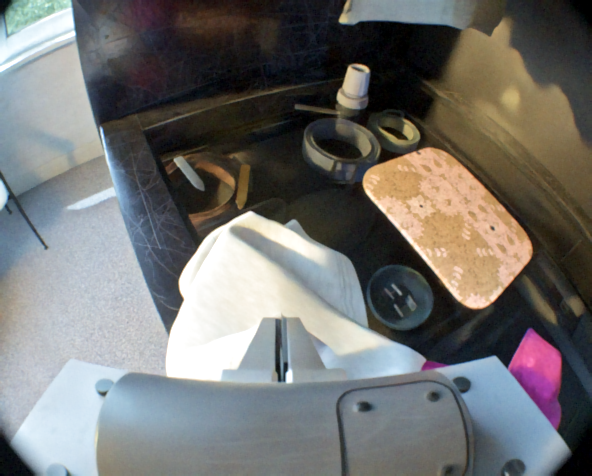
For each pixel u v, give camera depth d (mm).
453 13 206
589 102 290
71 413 55
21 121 1195
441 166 354
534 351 217
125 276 1262
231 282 215
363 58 523
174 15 303
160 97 379
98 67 294
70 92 1306
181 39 334
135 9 269
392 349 212
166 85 372
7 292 1083
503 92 428
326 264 240
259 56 417
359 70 394
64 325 1070
